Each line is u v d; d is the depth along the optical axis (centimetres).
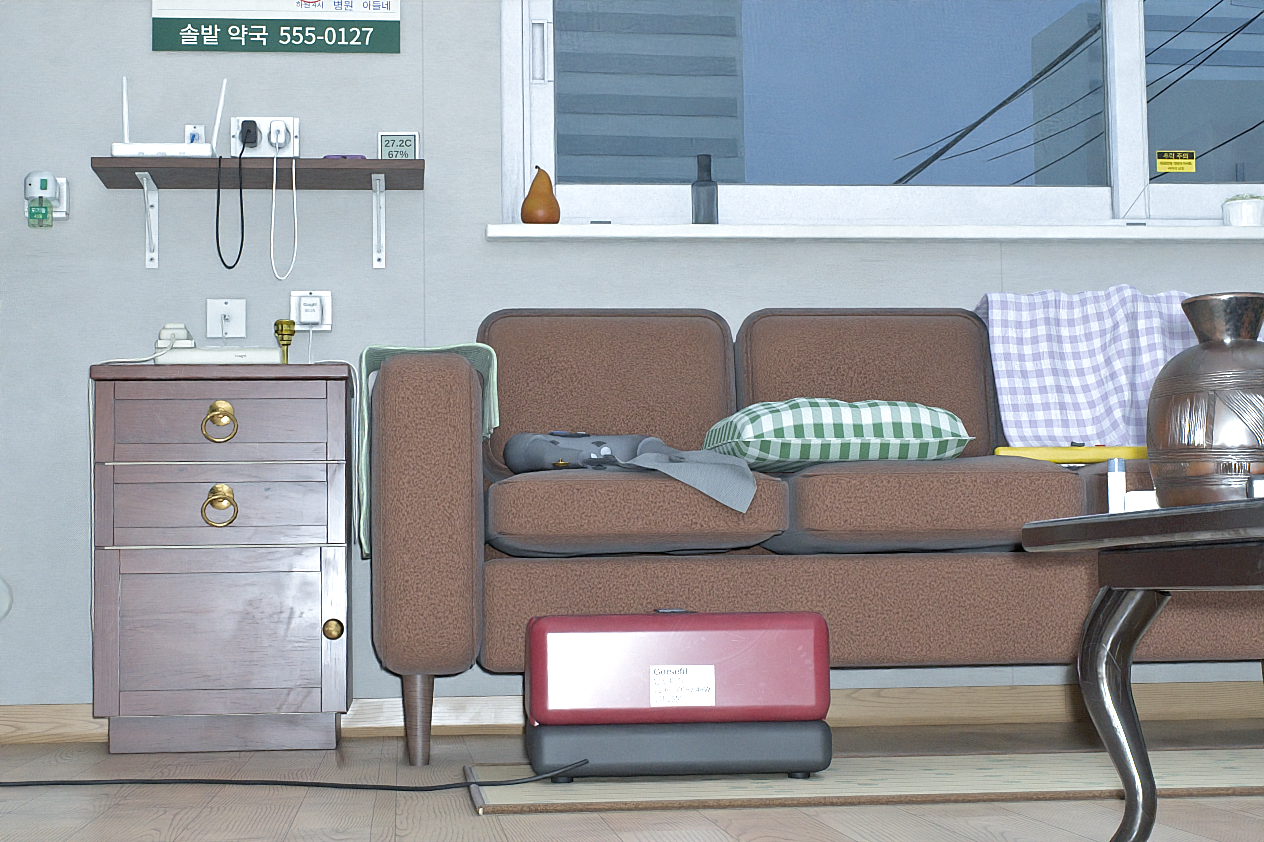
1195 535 151.4
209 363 363.5
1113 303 380.3
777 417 327.7
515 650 319.1
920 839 217.4
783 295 404.9
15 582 386.8
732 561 323.7
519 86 409.3
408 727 321.7
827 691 279.2
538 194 398.7
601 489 319.3
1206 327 166.0
